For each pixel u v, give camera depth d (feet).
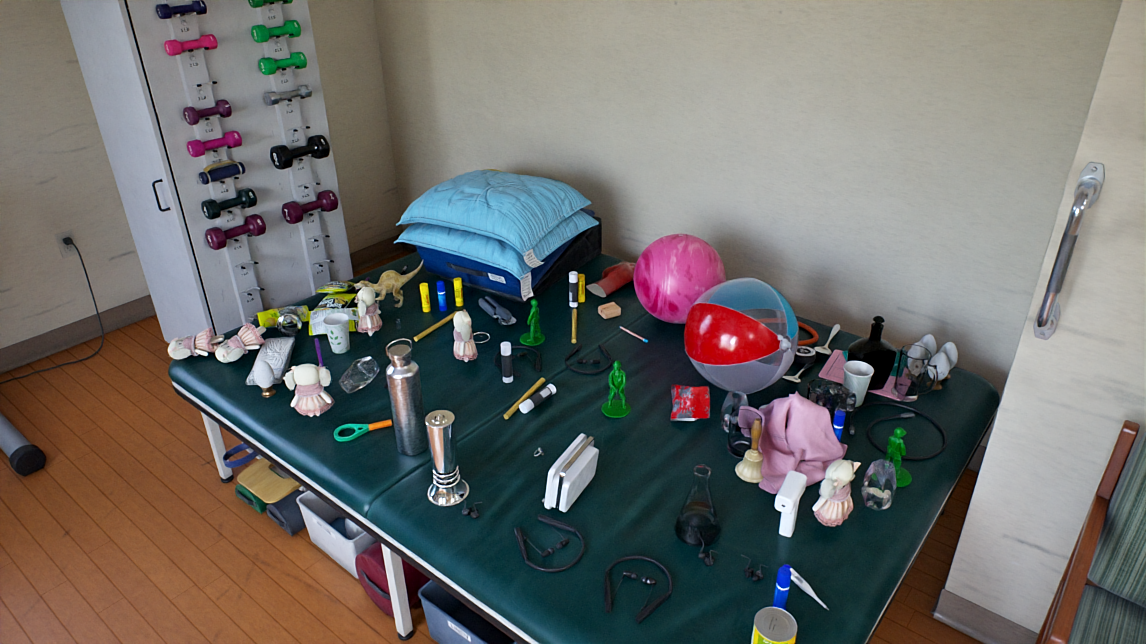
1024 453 5.981
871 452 6.526
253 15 8.710
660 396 7.291
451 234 8.866
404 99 12.750
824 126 8.419
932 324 8.489
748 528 5.781
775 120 8.753
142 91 8.051
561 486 5.778
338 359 7.921
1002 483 6.188
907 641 6.826
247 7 8.632
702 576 5.386
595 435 6.769
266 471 8.012
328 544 7.630
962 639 6.837
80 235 11.138
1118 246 5.061
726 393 7.309
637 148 10.122
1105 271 5.163
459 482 6.083
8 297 10.657
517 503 6.052
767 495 6.085
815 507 5.675
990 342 8.162
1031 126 7.170
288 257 9.976
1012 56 7.056
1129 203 4.933
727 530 5.759
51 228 10.821
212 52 8.478
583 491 6.154
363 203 13.322
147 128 8.318
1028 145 7.245
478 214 8.553
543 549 5.620
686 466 6.410
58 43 10.248
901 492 6.097
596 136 10.481
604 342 8.161
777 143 8.844
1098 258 5.160
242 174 9.160
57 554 7.851
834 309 9.183
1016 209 7.517
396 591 6.594
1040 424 5.819
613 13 9.576
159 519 8.270
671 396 7.281
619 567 5.464
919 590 7.315
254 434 6.990
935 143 7.760
